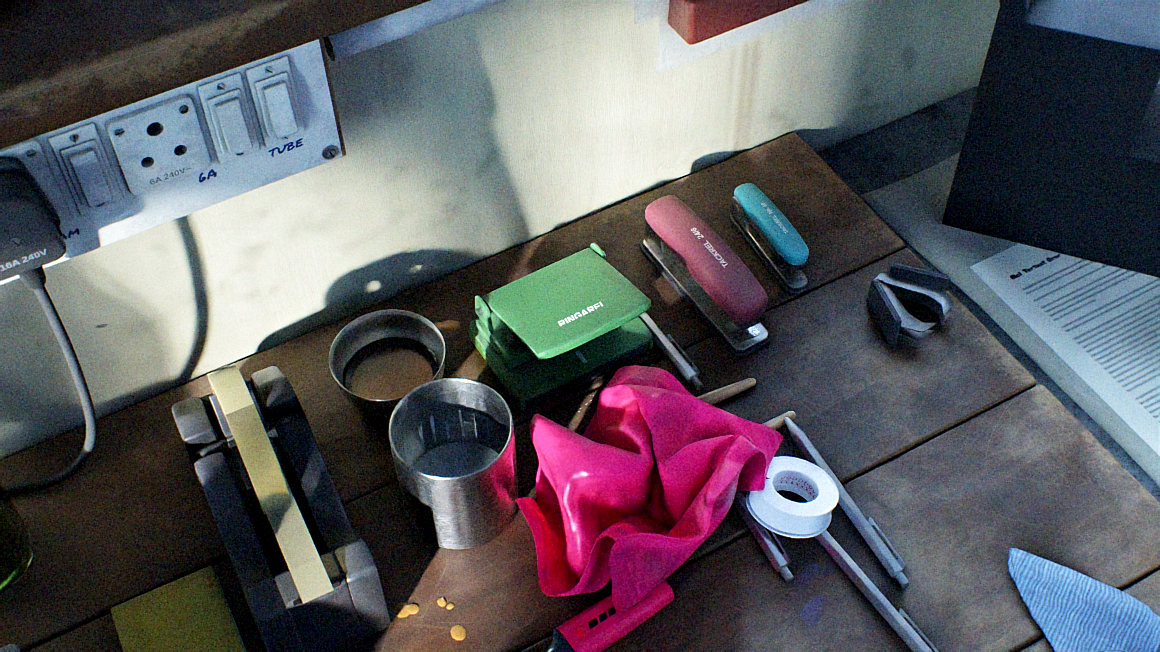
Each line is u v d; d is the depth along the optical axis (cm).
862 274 101.8
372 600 80.3
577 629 81.7
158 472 91.4
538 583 85.6
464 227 100.4
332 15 49.1
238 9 47.4
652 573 82.1
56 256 72.9
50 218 72.4
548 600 84.9
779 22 102.0
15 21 47.2
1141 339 102.4
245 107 76.9
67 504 89.9
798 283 100.4
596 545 81.0
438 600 84.9
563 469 83.7
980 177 105.2
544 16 90.1
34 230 71.1
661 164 106.9
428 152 93.3
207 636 81.2
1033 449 91.5
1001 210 106.9
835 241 104.0
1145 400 98.8
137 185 76.6
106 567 86.8
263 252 92.0
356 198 92.9
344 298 99.2
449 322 99.3
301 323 98.7
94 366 91.4
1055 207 104.7
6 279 77.0
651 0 93.5
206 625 81.7
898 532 87.6
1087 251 106.7
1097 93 95.7
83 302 87.1
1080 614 82.7
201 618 82.0
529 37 90.7
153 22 47.0
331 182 90.7
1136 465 95.3
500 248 104.1
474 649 82.8
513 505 87.6
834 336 98.0
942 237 109.4
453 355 97.4
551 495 87.4
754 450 81.3
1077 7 94.3
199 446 84.8
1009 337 102.8
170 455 92.3
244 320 95.5
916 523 88.0
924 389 94.9
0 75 45.4
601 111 99.2
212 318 93.8
